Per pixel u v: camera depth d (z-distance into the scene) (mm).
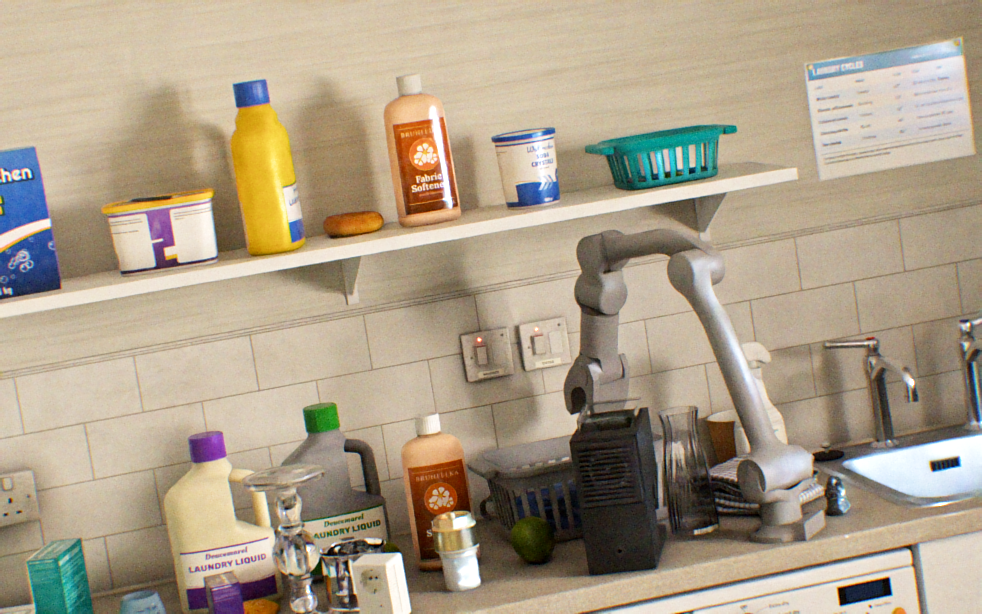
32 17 4066
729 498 4063
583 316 4130
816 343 4448
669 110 4346
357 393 4254
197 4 4128
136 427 4168
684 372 4393
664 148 4152
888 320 4476
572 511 4053
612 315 4124
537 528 3924
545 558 3935
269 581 3941
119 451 4166
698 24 4342
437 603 3786
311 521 4017
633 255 4022
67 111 4096
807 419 4459
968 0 4458
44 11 4070
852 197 4445
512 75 4271
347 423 4255
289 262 3968
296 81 4182
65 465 4147
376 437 4270
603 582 3762
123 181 4130
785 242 4413
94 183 4119
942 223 4482
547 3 4272
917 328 4492
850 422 4480
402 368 4268
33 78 4077
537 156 4111
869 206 4455
